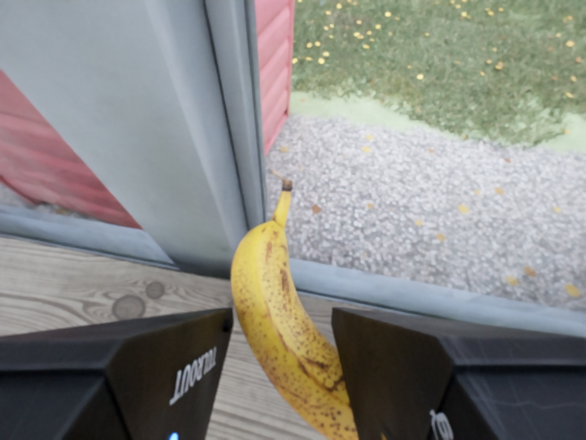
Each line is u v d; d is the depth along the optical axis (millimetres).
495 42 2313
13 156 844
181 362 62
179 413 61
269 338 107
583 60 2203
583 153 1604
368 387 73
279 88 1386
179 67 95
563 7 2583
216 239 213
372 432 70
